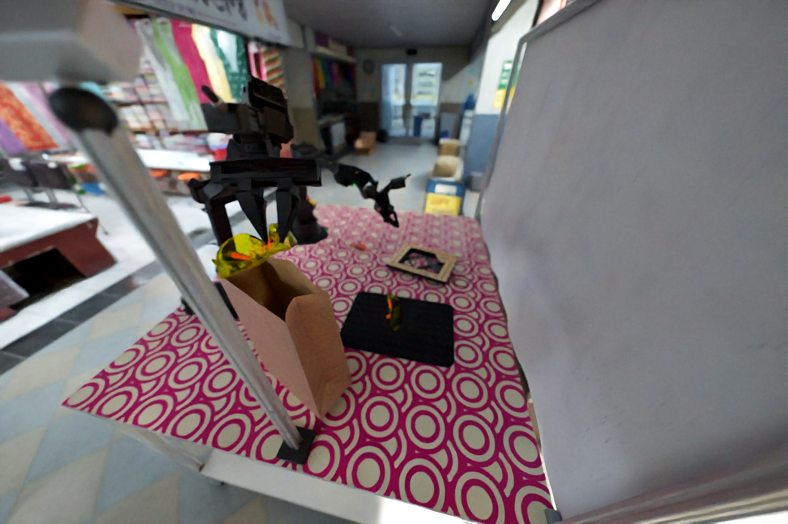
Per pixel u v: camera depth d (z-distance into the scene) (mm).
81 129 140
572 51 575
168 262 204
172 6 2043
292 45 4240
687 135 291
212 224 637
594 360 395
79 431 1254
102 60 118
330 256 1074
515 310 711
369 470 469
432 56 6865
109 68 122
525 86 869
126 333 1759
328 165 838
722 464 218
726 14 261
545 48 740
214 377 621
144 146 4676
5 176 3652
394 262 1001
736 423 212
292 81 4974
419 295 870
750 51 241
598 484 346
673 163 305
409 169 5412
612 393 346
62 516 1003
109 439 1225
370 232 1255
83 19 109
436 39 5922
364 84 7604
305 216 1160
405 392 590
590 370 401
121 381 612
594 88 479
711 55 272
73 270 2245
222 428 527
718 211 251
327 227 1301
